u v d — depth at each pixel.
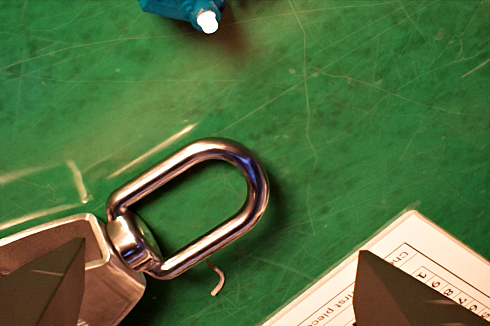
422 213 0.481
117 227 0.411
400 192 0.467
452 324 0.192
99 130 0.394
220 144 0.407
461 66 0.430
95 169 0.406
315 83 0.412
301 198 0.450
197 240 0.417
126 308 0.423
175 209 0.432
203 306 0.475
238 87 0.402
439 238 0.493
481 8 0.414
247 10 0.381
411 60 0.420
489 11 0.416
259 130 0.419
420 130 0.446
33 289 0.195
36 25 0.358
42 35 0.361
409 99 0.433
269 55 0.397
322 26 0.396
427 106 0.439
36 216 0.411
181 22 0.375
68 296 0.208
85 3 0.358
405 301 0.200
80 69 0.375
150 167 0.411
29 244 0.414
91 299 0.413
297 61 0.403
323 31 0.397
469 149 0.463
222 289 0.472
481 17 0.417
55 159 0.397
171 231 0.439
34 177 0.399
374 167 0.452
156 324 0.473
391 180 0.460
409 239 0.486
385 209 0.471
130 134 0.400
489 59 0.433
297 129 0.425
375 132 0.439
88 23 0.364
